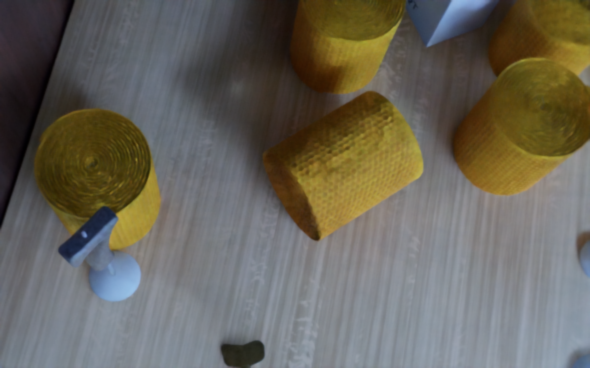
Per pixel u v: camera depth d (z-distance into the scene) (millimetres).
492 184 661
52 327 616
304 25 625
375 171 598
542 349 643
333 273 648
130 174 556
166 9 710
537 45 640
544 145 591
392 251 658
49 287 625
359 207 607
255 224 655
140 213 586
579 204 685
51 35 670
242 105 687
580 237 676
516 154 598
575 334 649
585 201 686
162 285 633
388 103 609
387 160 599
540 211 680
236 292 636
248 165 671
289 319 633
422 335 638
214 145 674
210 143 674
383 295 646
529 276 661
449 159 688
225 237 650
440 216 671
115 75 686
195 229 650
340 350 629
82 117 566
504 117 594
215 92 689
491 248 666
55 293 624
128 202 550
